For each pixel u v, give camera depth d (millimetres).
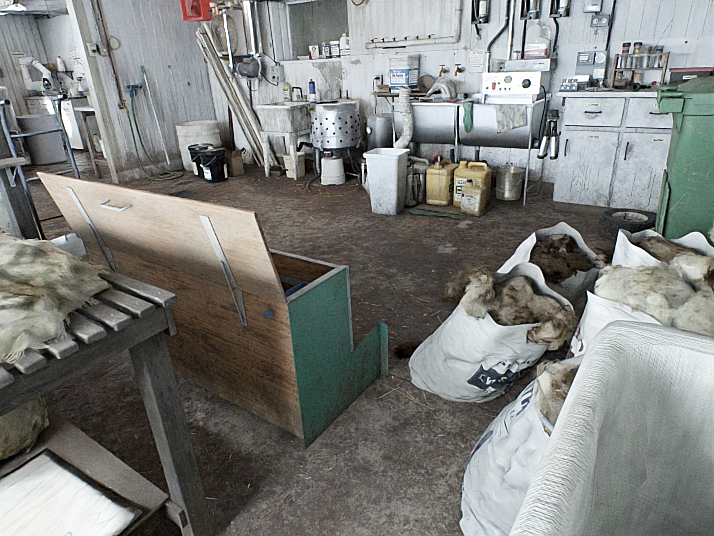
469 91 4602
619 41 3783
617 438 519
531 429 1059
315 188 5116
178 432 1205
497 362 1576
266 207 4551
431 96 4797
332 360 1739
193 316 1819
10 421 1427
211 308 1724
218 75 6154
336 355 1755
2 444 1405
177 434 1203
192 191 5280
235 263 1469
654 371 518
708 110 2094
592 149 3617
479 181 3915
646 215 3374
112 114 5588
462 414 1836
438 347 1805
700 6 3434
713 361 488
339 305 1705
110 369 2231
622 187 3594
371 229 3827
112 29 5401
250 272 1451
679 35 3559
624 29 3735
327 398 1763
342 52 5276
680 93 2168
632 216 3453
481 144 4270
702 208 2283
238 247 1404
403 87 4321
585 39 3907
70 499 1314
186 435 1229
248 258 1409
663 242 1663
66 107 7994
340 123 4795
